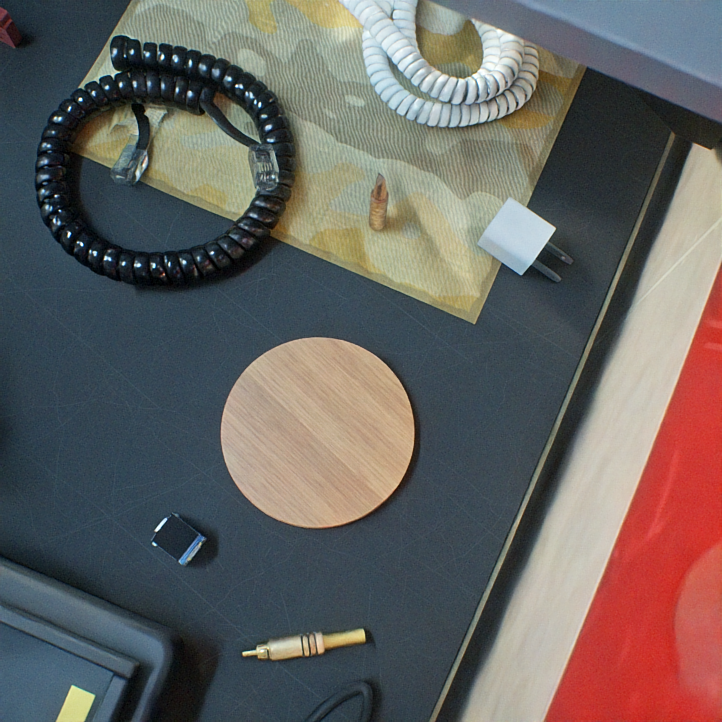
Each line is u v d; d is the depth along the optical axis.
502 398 0.514
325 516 0.490
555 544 0.445
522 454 0.507
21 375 0.515
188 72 0.540
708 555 0.240
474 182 0.542
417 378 0.516
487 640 0.510
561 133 0.550
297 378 0.506
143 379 0.515
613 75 0.301
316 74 0.557
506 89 0.544
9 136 0.548
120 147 0.545
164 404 0.512
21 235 0.534
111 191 0.540
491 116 0.541
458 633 0.485
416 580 0.491
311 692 0.478
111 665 0.429
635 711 0.241
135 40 0.540
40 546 0.494
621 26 0.285
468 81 0.528
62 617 0.447
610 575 0.325
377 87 0.544
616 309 0.578
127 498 0.500
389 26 0.533
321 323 0.523
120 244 0.533
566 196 0.541
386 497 0.492
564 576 0.396
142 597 0.488
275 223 0.523
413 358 0.519
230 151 0.545
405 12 0.546
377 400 0.504
